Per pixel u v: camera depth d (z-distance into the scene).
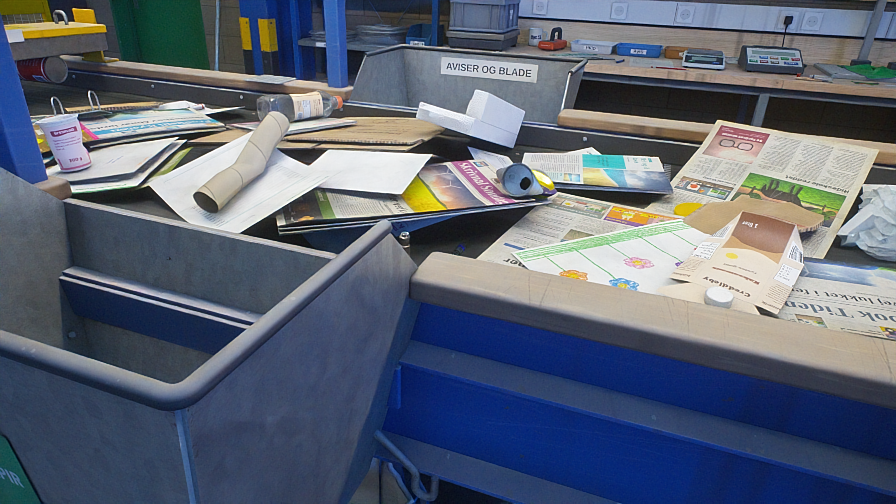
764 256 0.751
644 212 0.956
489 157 1.221
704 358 0.502
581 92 3.485
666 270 0.743
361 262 0.474
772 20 2.947
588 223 0.905
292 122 1.328
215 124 1.306
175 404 0.294
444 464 0.718
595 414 0.583
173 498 0.349
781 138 1.083
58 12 1.622
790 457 0.535
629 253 0.785
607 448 0.649
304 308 0.399
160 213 0.920
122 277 0.796
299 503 0.500
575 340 0.606
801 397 0.544
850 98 2.481
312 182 0.885
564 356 0.619
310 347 0.418
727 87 2.630
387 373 0.618
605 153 1.303
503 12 2.917
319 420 0.480
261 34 3.527
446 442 0.736
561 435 0.665
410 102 1.809
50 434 0.369
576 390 0.612
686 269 0.718
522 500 0.673
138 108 1.394
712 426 0.569
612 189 1.028
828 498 0.577
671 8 3.084
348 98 1.504
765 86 2.527
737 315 0.536
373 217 0.789
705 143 1.137
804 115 3.121
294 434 0.442
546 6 3.292
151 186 0.950
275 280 0.710
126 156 1.062
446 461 0.723
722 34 3.077
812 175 1.007
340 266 0.429
